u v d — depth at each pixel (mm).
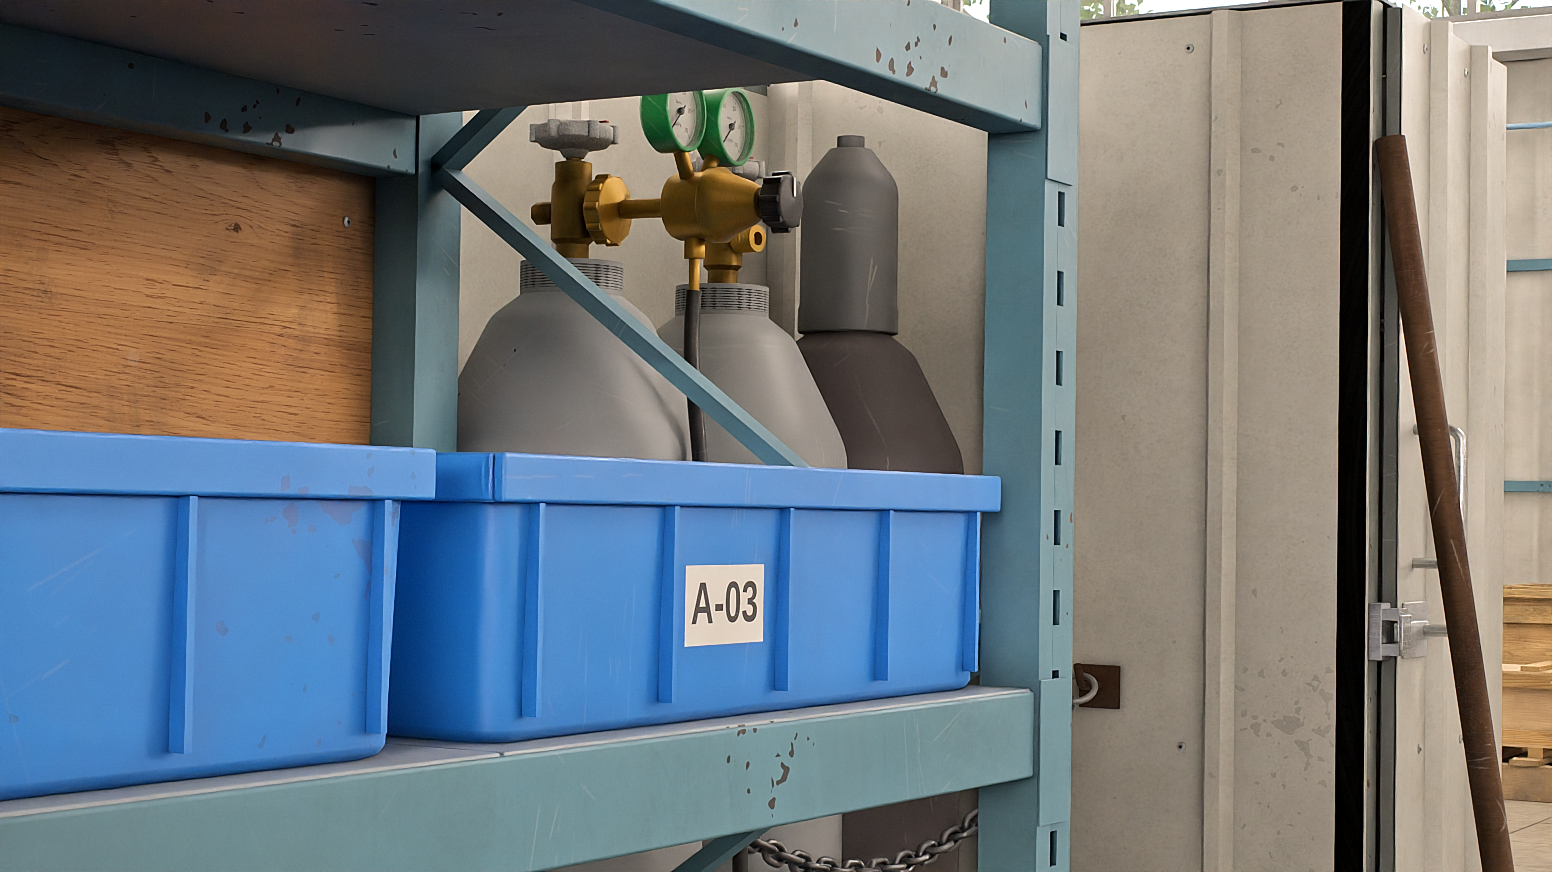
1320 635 2205
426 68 1604
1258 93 2252
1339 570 2198
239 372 1698
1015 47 1512
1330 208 2214
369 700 1025
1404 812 2216
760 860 2016
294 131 1688
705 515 1247
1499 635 2490
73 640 890
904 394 2253
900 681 1433
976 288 2391
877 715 1361
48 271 1552
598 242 1920
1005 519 1549
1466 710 2119
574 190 1927
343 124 1731
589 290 1738
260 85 1660
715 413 1678
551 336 1869
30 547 872
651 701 1210
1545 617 9585
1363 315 2195
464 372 1907
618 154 2287
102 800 878
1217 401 2247
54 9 1432
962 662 1502
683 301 2107
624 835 1151
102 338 1591
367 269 1813
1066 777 1570
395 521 1039
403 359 1800
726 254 2115
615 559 1180
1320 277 2216
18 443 858
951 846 2076
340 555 1010
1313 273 2220
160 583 926
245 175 1703
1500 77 2497
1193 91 2284
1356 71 2206
